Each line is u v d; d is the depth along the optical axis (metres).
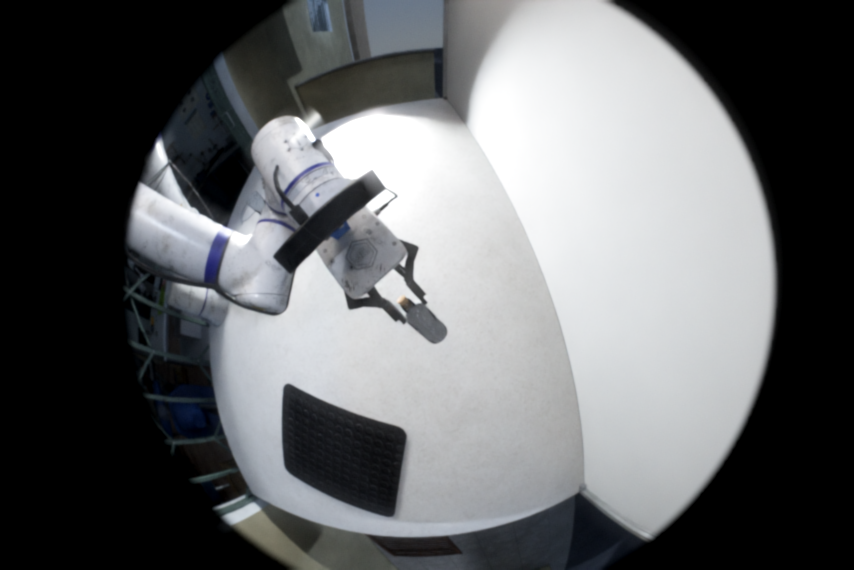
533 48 0.181
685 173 0.085
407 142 0.668
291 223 0.256
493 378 0.415
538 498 0.293
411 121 0.734
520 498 0.299
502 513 0.280
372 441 0.354
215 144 0.688
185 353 0.718
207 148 0.646
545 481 0.315
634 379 0.217
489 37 0.255
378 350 0.429
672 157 0.094
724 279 0.062
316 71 1.176
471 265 0.499
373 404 0.388
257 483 0.215
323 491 0.276
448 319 0.456
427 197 0.568
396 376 0.412
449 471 0.337
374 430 0.364
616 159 0.184
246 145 0.655
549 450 0.349
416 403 0.394
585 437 0.340
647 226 0.173
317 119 1.435
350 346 0.429
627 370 0.236
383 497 0.295
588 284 0.329
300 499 0.243
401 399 0.395
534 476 0.324
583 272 0.338
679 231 0.123
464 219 0.544
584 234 0.311
